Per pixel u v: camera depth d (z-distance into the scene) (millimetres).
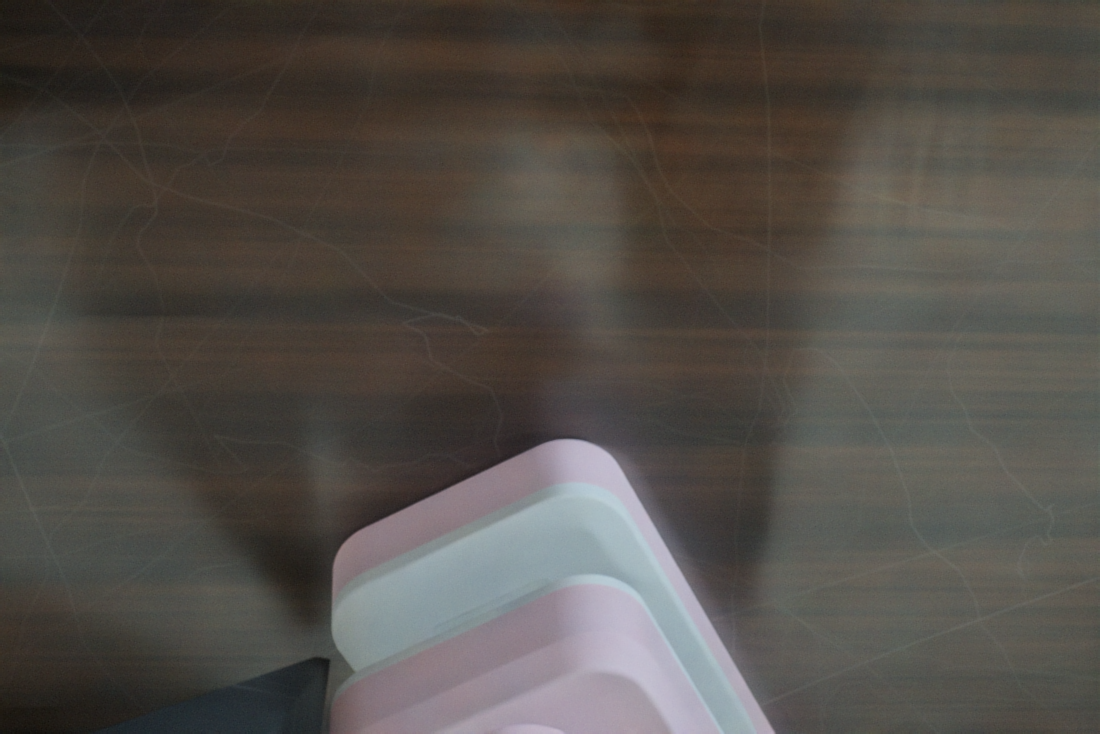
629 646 154
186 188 158
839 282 169
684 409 176
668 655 163
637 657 154
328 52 152
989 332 174
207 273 163
